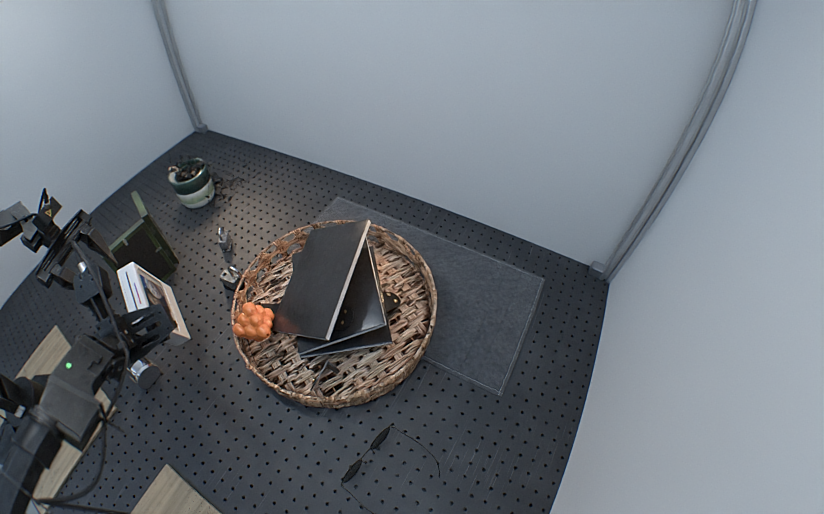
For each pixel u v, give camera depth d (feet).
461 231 2.916
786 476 0.343
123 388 1.993
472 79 2.128
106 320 1.219
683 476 0.758
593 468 1.406
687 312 1.207
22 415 1.466
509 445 1.848
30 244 1.374
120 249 2.124
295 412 1.983
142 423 1.856
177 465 1.715
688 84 1.433
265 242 2.847
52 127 2.403
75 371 0.893
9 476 0.496
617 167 2.014
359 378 2.076
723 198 1.156
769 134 0.835
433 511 1.628
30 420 0.692
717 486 0.582
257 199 3.188
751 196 0.929
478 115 2.295
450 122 2.445
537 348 2.241
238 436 1.868
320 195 3.207
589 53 1.643
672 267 1.512
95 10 2.246
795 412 0.423
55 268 1.433
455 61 2.093
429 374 2.148
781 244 0.694
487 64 2.005
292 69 2.773
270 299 2.433
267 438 1.873
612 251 2.460
